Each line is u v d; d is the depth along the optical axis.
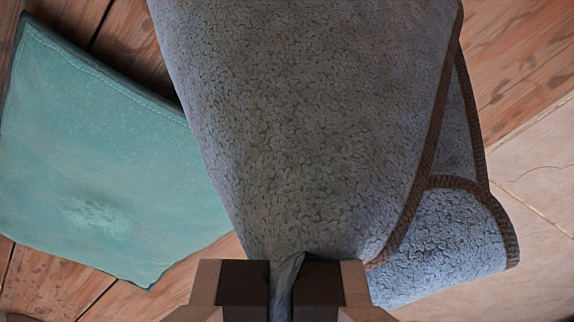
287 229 0.098
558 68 0.312
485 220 0.116
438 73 0.143
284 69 0.119
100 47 0.319
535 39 0.295
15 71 0.294
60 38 0.286
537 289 2.669
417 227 0.116
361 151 0.109
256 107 0.115
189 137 0.350
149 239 0.459
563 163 1.709
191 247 0.460
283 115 0.112
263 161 0.109
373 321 0.082
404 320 3.046
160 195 0.387
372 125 0.115
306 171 0.104
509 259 0.116
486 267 0.116
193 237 0.440
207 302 0.086
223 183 0.116
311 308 0.087
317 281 0.093
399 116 0.121
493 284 2.593
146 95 0.326
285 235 0.097
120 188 0.393
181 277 0.612
